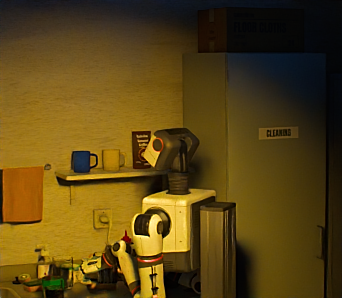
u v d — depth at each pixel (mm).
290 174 3978
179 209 3187
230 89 3825
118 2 4113
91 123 4113
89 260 3743
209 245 3240
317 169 4031
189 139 3326
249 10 3950
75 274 3949
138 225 3122
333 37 4582
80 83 4076
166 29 4217
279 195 3965
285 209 3984
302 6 4494
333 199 4115
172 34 4231
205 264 3251
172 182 3309
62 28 4020
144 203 3245
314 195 4037
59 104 4046
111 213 4156
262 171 3921
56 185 4073
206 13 4089
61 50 4027
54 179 4067
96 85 4107
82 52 4067
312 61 3973
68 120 4069
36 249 4062
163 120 4252
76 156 3969
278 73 3910
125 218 4219
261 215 3938
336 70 4605
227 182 3866
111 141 4159
